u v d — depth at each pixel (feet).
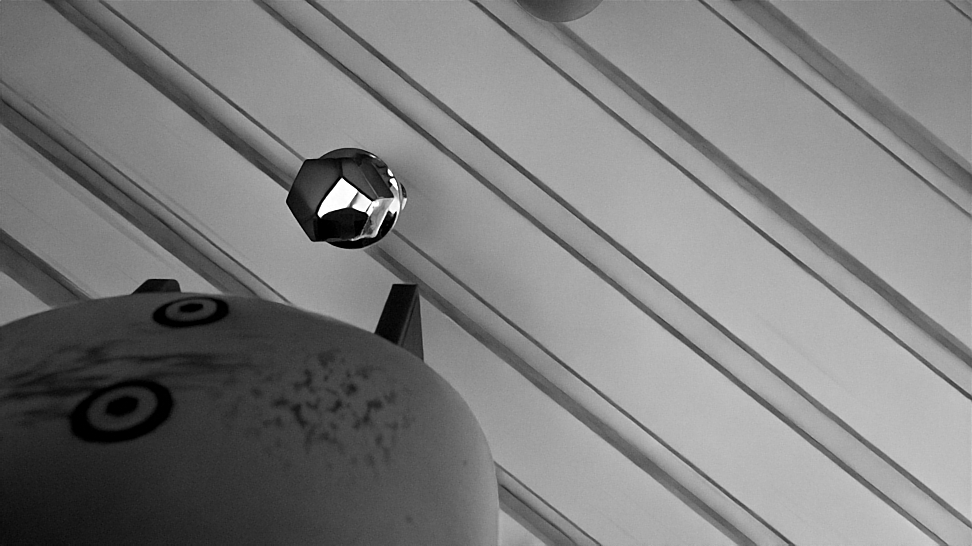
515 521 0.618
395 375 0.217
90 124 0.595
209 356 0.190
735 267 0.572
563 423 0.602
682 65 0.552
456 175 0.578
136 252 0.608
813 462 0.590
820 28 0.541
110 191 0.621
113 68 0.586
